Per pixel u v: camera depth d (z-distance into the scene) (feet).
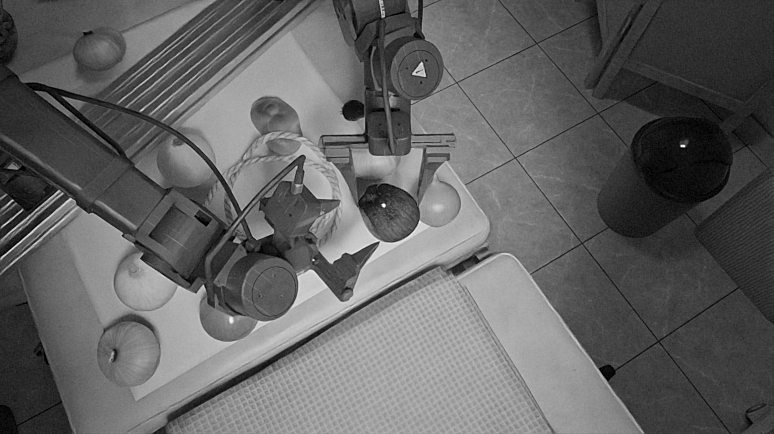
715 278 5.078
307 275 2.655
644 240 5.217
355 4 1.876
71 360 2.488
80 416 2.397
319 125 2.991
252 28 3.084
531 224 5.264
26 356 4.706
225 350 2.517
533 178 5.461
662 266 5.117
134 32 3.223
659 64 5.147
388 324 2.498
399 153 1.937
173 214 1.698
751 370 4.754
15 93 1.445
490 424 2.326
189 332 2.538
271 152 2.920
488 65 6.002
